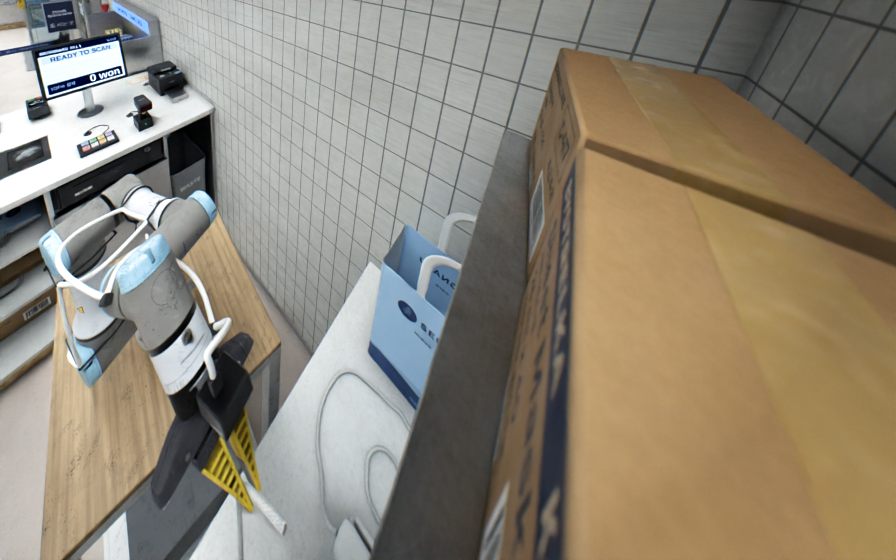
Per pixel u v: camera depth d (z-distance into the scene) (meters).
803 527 0.073
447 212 0.700
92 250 0.512
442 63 0.649
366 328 0.689
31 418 1.071
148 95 1.627
